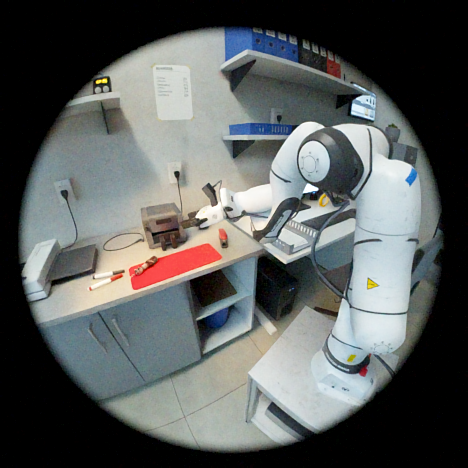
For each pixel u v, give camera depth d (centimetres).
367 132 28.2
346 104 162.5
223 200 57.1
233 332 124.7
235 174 137.7
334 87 127.3
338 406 45.0
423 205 165.7
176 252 88.6
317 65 98.0
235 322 131.7
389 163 25.9
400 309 29.0
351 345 41.4
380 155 28.4
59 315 55.2
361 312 32.8
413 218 25.2
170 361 97.1
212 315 118.0
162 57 84.0
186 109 102.8
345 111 165.8
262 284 146.2
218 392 101.2
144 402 94.2
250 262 103.3
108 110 84.3
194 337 97.9
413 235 26.5
